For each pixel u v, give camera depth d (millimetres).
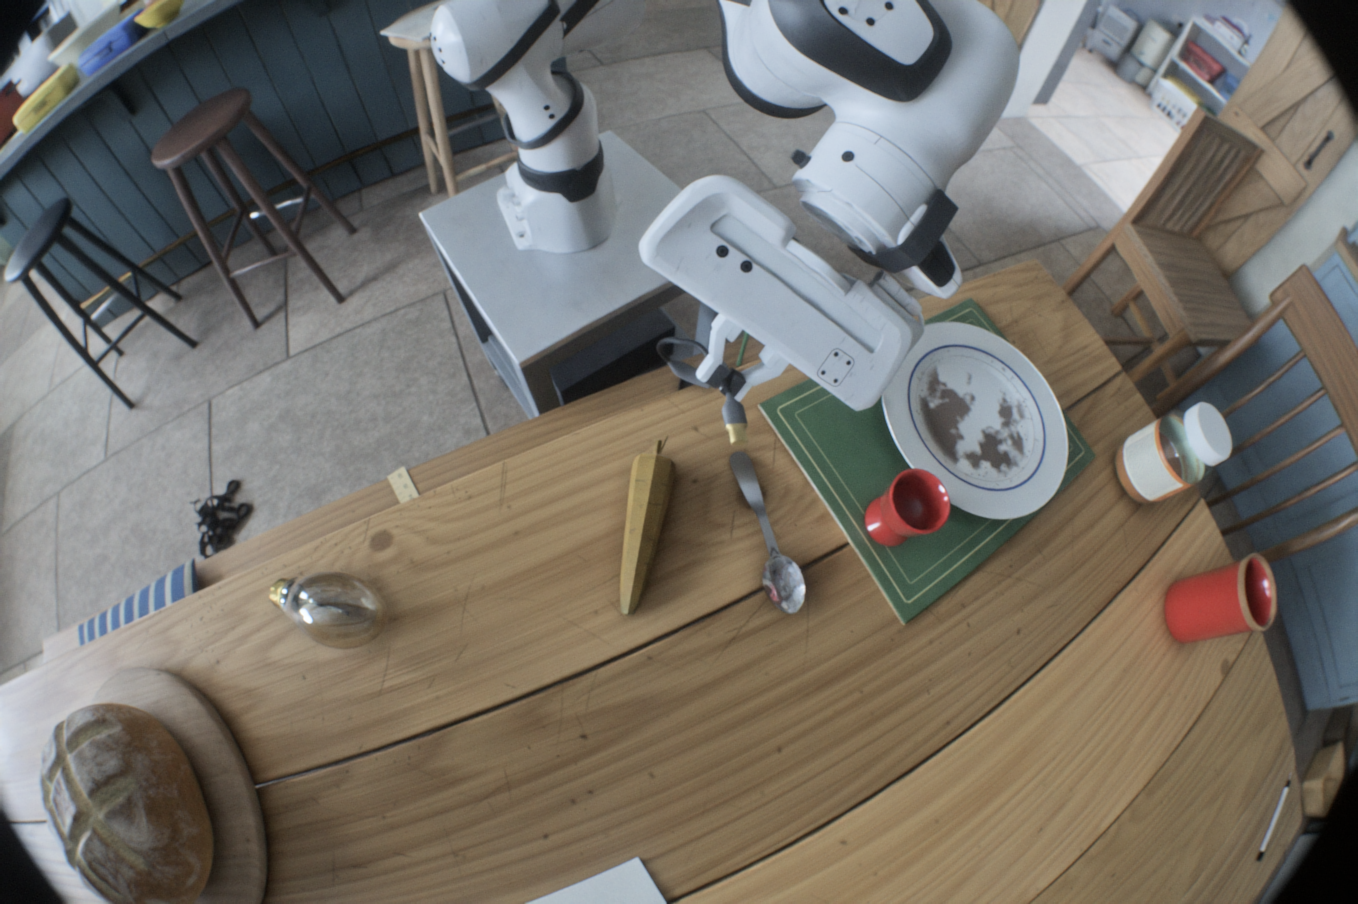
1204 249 1075
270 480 1152
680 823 300
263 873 244
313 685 322
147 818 190
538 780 308
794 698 338
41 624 885
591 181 650
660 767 316
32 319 1401
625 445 414
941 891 272
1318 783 639
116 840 163
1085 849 274
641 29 2186
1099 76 2658
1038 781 304
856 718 332
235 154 907
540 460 406
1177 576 373
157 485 1121
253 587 348
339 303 1387
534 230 708
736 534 387
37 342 1341
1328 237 772
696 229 296
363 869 267
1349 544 733
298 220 1196
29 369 1280
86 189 923
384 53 1221
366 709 319
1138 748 307
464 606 356
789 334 329
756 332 328
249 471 1159
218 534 1058
